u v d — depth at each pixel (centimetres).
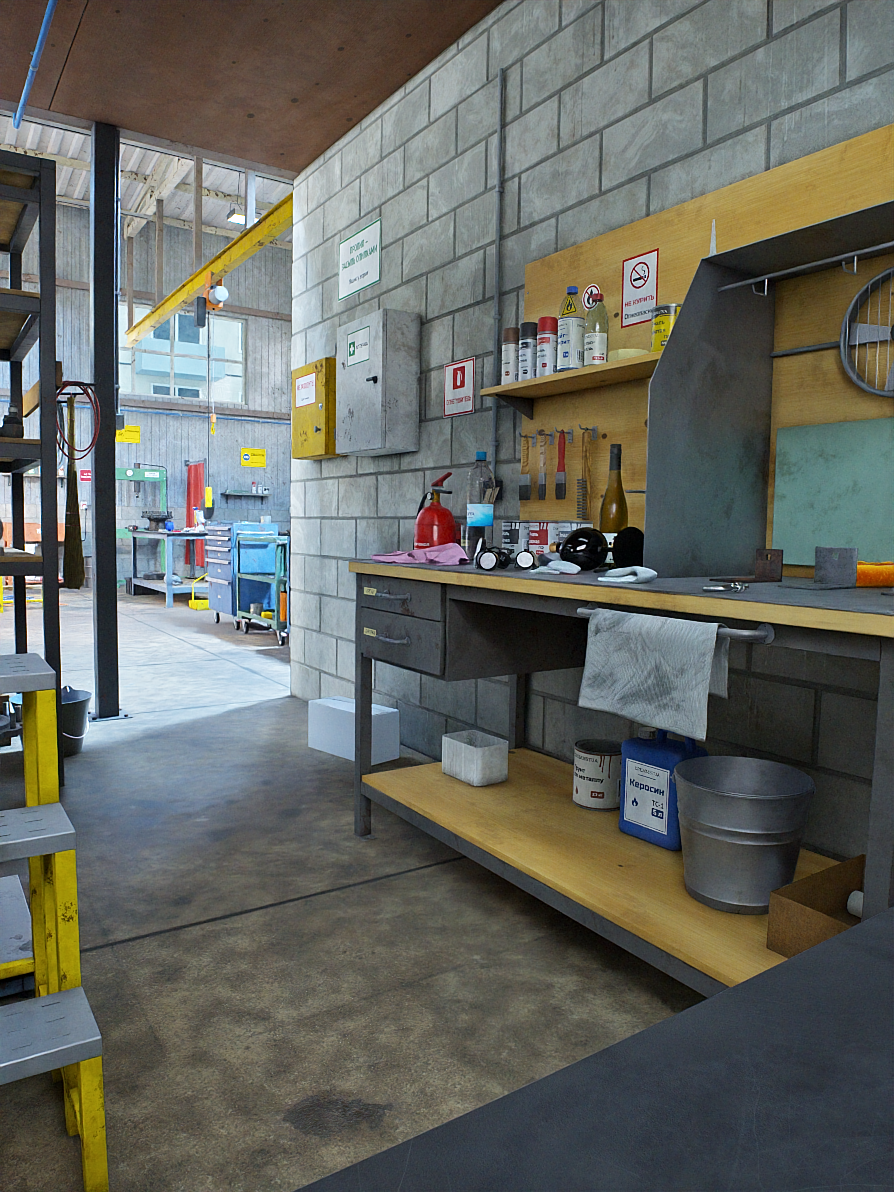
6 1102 131.0
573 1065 25.0
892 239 164.4
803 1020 27.4
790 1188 20.1
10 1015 115.1
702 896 165.9
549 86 265.7
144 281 1227.2
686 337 180.1
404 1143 21.6
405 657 223.3
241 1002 162.7
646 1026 156.9
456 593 204.1
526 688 287.0
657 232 227.0
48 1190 113.3
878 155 173.9
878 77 175.4
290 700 447.6
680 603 141.8
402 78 336.5
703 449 185.9
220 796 287.6
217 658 581.2
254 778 309.0
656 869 183.6
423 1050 148.8
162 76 335.1
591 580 169.2
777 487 196.5
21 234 335.3
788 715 200.7
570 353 241.7
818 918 139.5
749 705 210.2
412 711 351.4
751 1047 25.9
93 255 378.4
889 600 131.1
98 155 375.3
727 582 169.7
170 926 193.2
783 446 194.8
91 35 304.8
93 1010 158.1
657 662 141.6
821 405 188.0
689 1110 23.0
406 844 247.6
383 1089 137.8
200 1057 145.0
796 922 143.1
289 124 377.5
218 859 233.3
